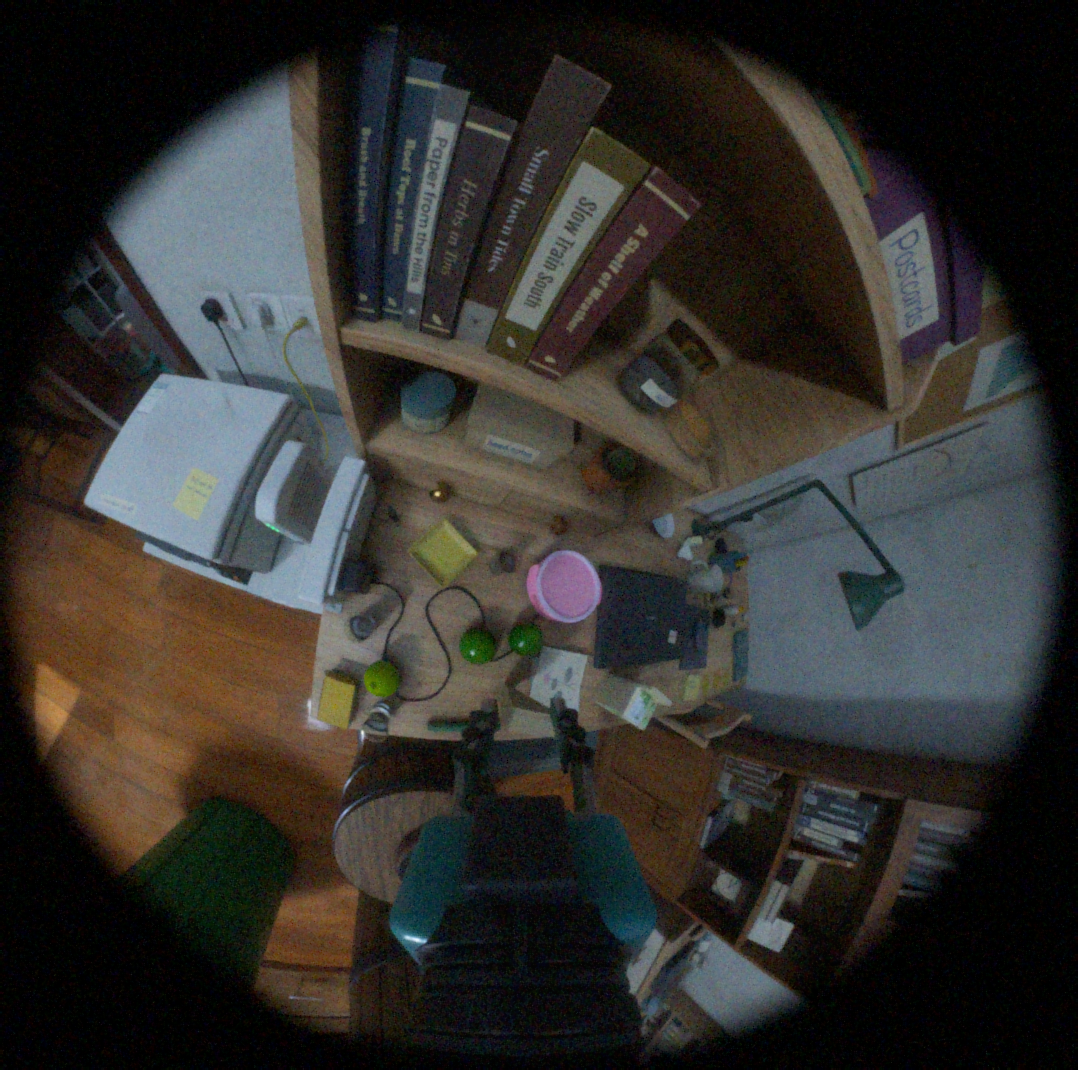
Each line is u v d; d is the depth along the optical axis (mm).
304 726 692
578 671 459
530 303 142
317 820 555
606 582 520
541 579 433
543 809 59
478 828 50
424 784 320
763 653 842
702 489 306
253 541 315
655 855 595
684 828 574
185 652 498
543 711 288
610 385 250
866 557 510
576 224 84
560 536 522
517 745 1046
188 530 198
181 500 195
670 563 655
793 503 585
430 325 160
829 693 517
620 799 916
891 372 65
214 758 428
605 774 1069
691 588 657
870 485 358
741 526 818
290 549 418
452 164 51
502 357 193
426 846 51
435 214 78
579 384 227
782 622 802
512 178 62
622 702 406
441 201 71
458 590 416
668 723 556
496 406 305
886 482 319
